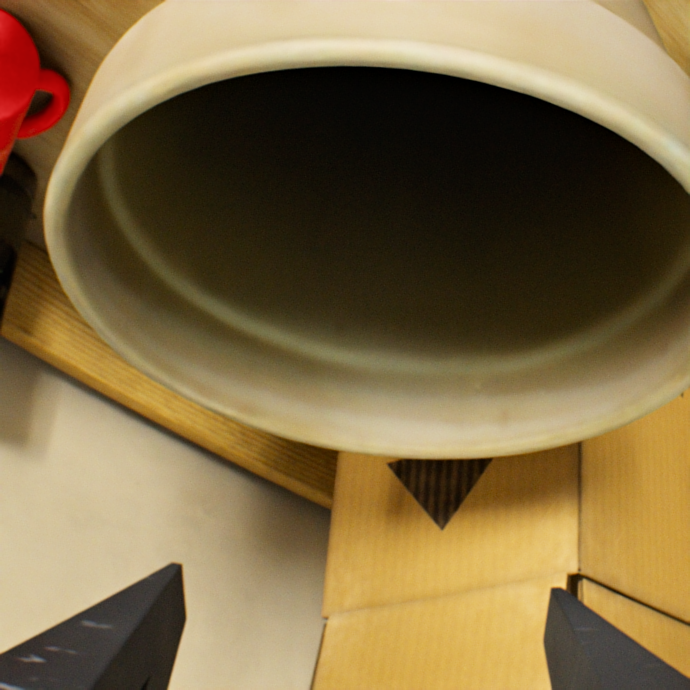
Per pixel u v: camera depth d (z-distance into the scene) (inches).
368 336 20.07
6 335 28.42
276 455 34.27
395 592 23.27
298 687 32.72
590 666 5.06
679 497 25.13
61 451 29.53
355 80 21.98
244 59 12.04
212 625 31.20
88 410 30.89
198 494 32.96
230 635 31.57
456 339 20.08
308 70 21.38
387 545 24.19
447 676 20.94
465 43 12.09
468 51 12.03
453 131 21.90
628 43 13.48
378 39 11.94
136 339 17.20
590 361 18.86
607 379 18.40
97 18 23.20
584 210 19.87
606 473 22.91
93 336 30.33
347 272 20.47
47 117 24.97
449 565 22.81
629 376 18.03
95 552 29.02
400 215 21.17
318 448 35.87
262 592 33.32
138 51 13.19
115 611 5.06
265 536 34.42
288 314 19.67
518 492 22.81
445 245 20.91
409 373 19.97
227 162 19.49
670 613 22.98
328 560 25.03
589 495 22.07
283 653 32.88
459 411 19.49
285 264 19.97
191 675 29.74
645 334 18.06
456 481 24.03
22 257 29.29
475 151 21.63
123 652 4.73
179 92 12.47
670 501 24.71
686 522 24.97
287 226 20.22
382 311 20.32
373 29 12.04
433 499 24.14
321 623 34.70
